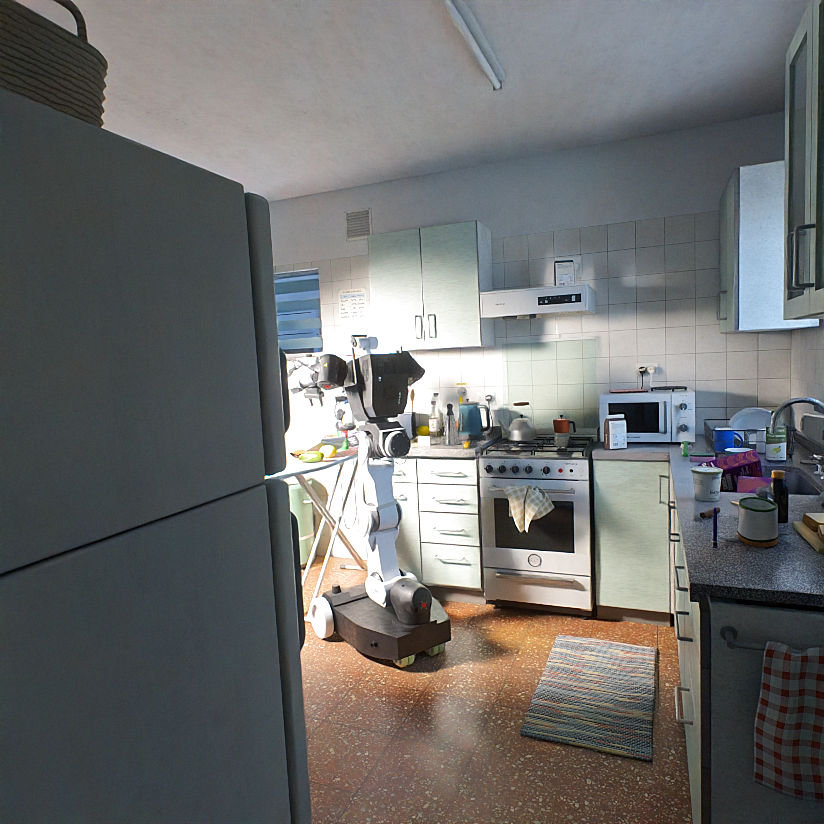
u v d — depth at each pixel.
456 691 2.451
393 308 3.495
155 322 0.691
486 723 2.228
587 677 2.496
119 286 0.645
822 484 2.001
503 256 3.550
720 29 2.153
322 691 2.500
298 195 4.005
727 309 2.809
